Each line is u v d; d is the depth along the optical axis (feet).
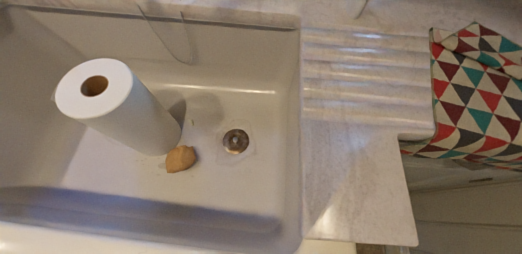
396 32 1.203
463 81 1.060
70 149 1.619
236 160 1.665
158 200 1.497
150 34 1.458
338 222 0.764
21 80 1.413
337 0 1.279
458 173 1.777
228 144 1.716
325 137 0.900
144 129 1.253
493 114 0.986
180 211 1.460
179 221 1.375
